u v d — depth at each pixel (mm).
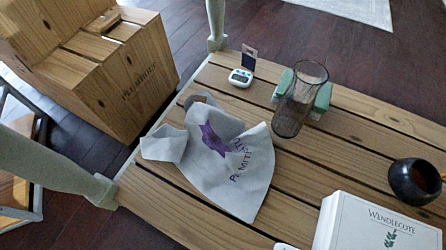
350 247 302
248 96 574
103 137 768
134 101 638
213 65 645
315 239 370
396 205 405
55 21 469
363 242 305
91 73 452
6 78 993
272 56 1004
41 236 568
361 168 454
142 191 434
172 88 824
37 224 588
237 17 1207
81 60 472
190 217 406
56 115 832
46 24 450
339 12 1242
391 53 1028
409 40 1104
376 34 1123
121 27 544
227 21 1184
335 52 1022
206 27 1153
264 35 1101
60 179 280
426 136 495
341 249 301
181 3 1325
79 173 322
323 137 500
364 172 448
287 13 1232
